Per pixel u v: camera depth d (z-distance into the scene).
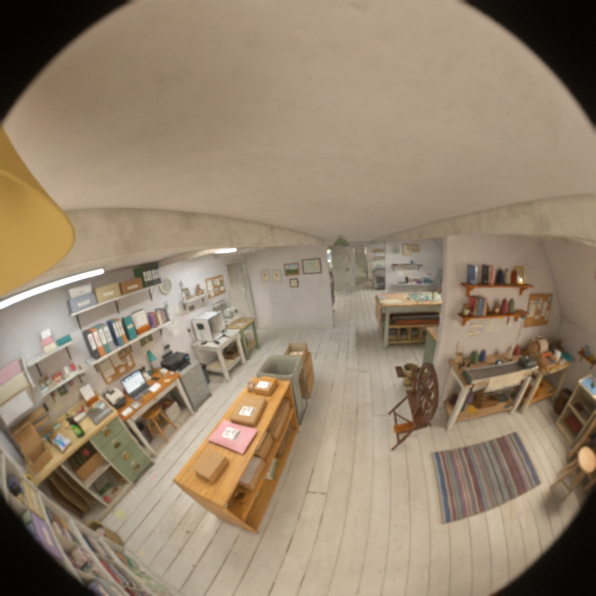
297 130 0.262
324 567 0.557
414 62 0.072
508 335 1.485
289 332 5.133
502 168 0.241
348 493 1.232
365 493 1.192
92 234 0.298
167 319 2.463
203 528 0.862
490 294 1.474
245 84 0.130
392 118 0.206
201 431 2.109
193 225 0.677
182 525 0.834
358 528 0.866
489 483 0.711
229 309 4.018
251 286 5.337
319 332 4.902
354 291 8.707
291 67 0.110
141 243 0.460
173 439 1.913
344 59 0.094
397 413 2.074
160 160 0.248
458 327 1.698
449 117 0.155
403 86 0.122
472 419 1.535
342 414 2.271
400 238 3.026
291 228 1.783
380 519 0.896
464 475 0.956
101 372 1.533
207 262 3.689
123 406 1.512
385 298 3.834
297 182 0.557
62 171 0.105
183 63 0.067
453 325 1.712
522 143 0.108
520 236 1.139
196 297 3.165
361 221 1.647
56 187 0.123
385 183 0.577
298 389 2.257
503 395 1.452
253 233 1.163
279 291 5.154
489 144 0.176
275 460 1.549
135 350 2.103
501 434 1.115
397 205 0.942
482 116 0.112
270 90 0.150
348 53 0.083
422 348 3.385
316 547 0.751
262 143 0.295
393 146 0.308
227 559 0.600
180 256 2.209
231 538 0.815
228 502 0.922
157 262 2.367
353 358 3.536
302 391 2.650
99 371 1.516
